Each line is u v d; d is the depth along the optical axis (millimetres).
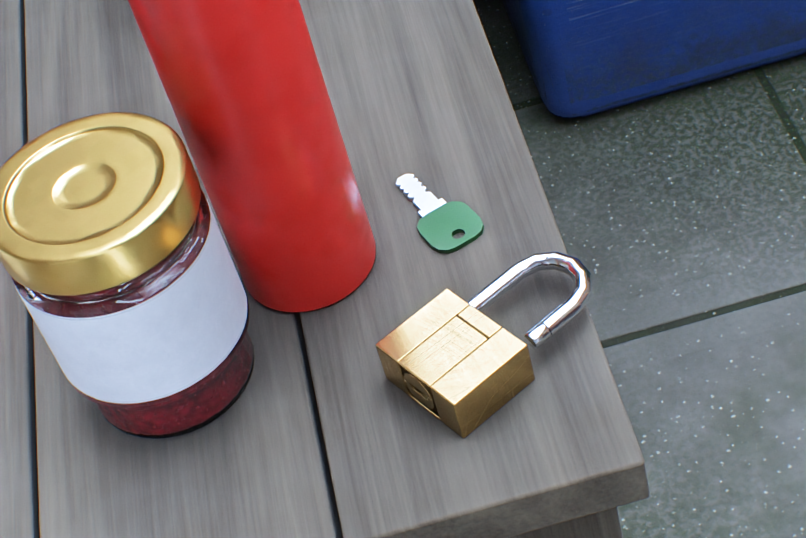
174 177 543
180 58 543
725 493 1543
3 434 624
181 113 569
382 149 690
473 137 683
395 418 588
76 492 597
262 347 627
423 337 585
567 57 1838
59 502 595
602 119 1937
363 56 736
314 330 626
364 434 586
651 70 1878
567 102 1893
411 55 729
